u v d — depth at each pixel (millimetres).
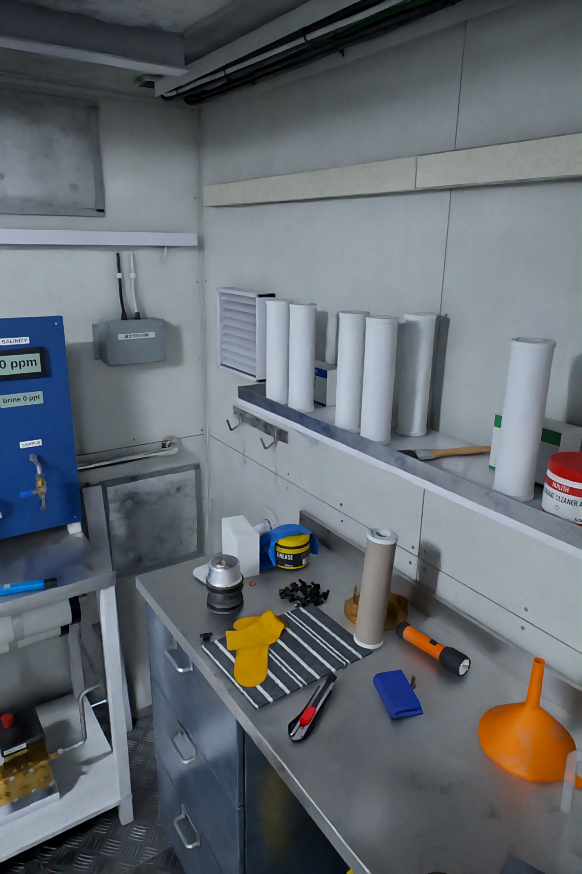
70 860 1809
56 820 1809
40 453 1775
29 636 1887
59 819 1812
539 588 1188
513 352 933
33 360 1683
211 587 1434
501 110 1098
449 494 1020
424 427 1308
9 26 1181
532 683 1038
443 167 1174
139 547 2312
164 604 1476
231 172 1920
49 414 1761
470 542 1320
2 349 1647
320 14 1051
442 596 1418
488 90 1114
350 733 1098
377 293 1445
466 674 1254
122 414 2164
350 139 1441
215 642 1333
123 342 2020
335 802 962
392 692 1159
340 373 1294
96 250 1970
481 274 1189
